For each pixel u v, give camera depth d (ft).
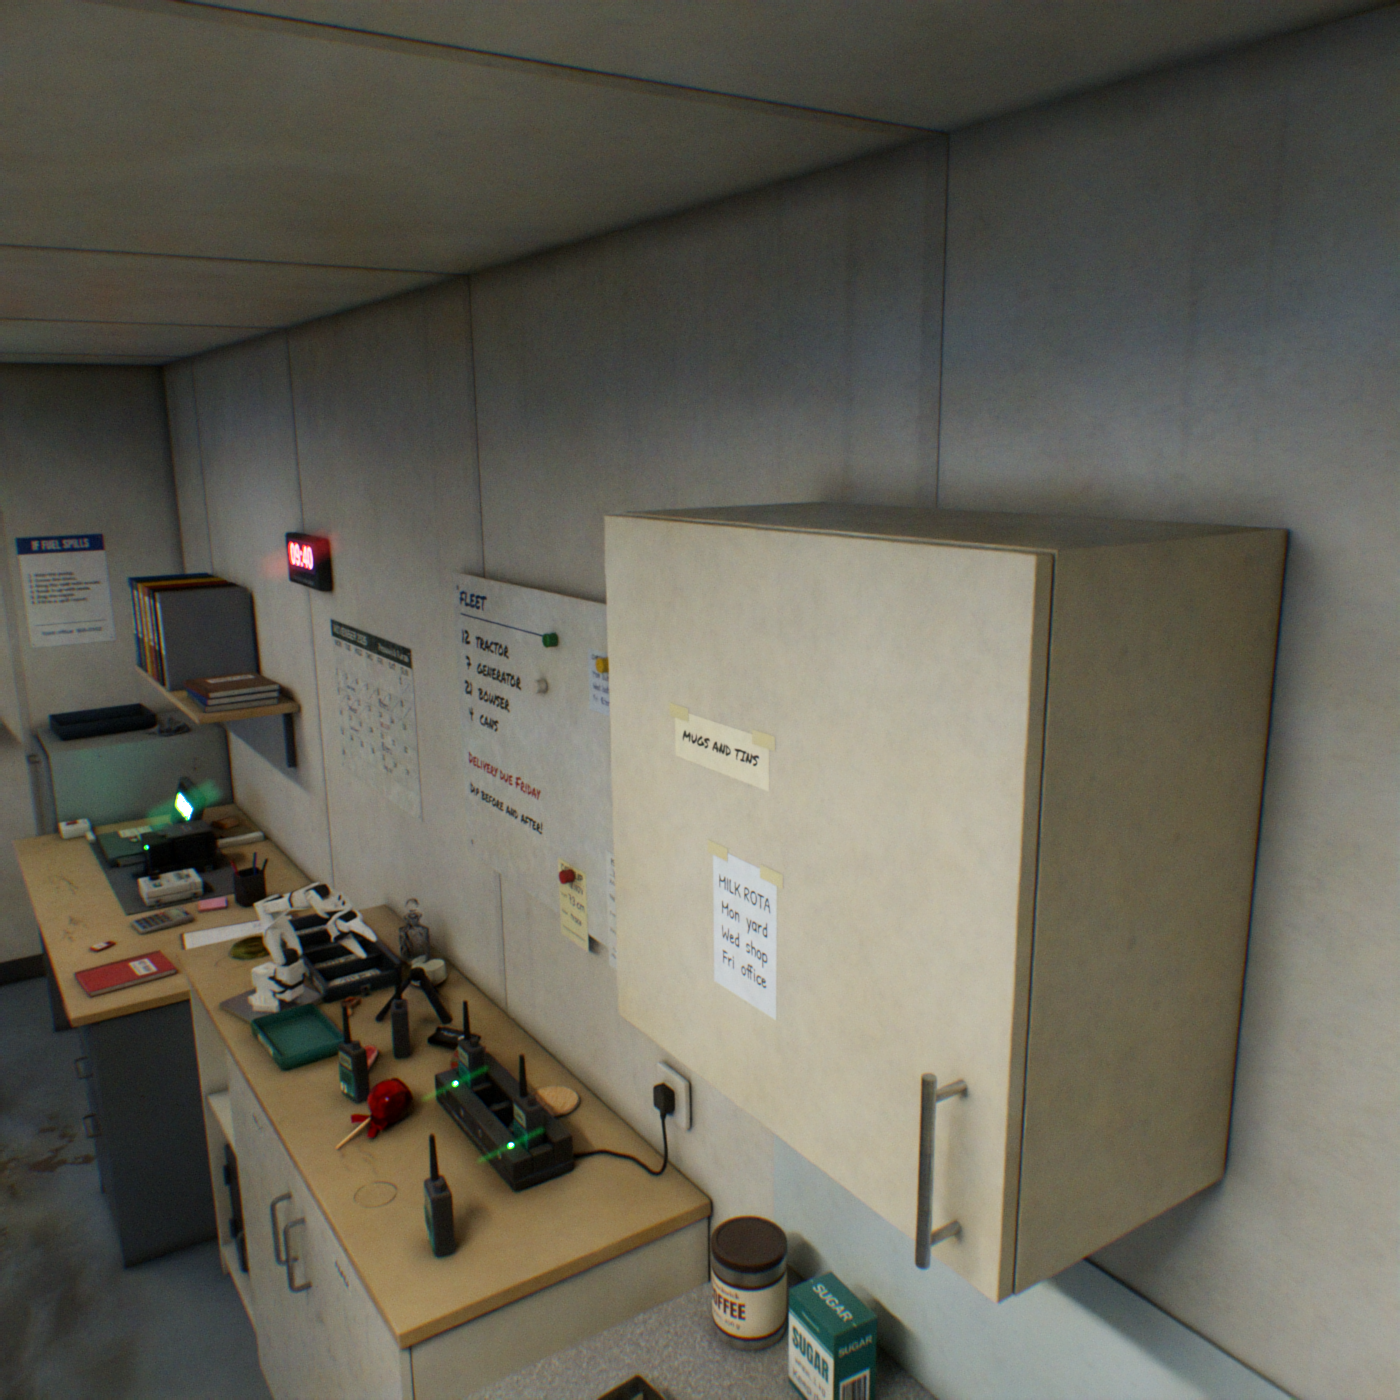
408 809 9.497
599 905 6.723
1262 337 3.181
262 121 3.724
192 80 3.289
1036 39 3.041
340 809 11.136
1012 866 2.842
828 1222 5.378
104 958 10.531
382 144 4.036
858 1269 5.235
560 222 5.534
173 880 11.893
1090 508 3.711
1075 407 3.708
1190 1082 3.411
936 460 4.219
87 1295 9.780
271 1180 7.364
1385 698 3.038
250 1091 7.558
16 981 15.538
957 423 4.122
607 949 6.905
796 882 3.578
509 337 6.903
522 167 4.405
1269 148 3.096
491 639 7.485
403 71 3.240
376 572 9.393
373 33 2.928
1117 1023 3.155
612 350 5.968
